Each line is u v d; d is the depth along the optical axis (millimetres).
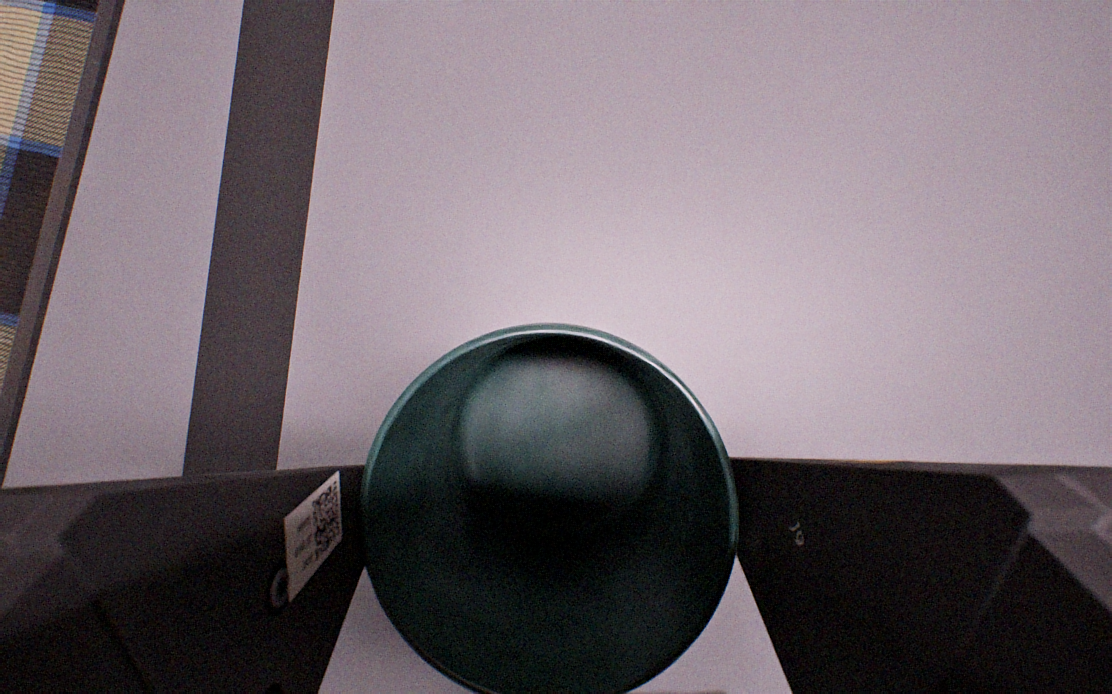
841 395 216
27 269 220
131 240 223
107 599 52
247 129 224
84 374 222
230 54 225
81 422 221
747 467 116
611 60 222
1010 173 218
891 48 221
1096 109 218
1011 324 216
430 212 222
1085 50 219
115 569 53
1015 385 215
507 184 221
